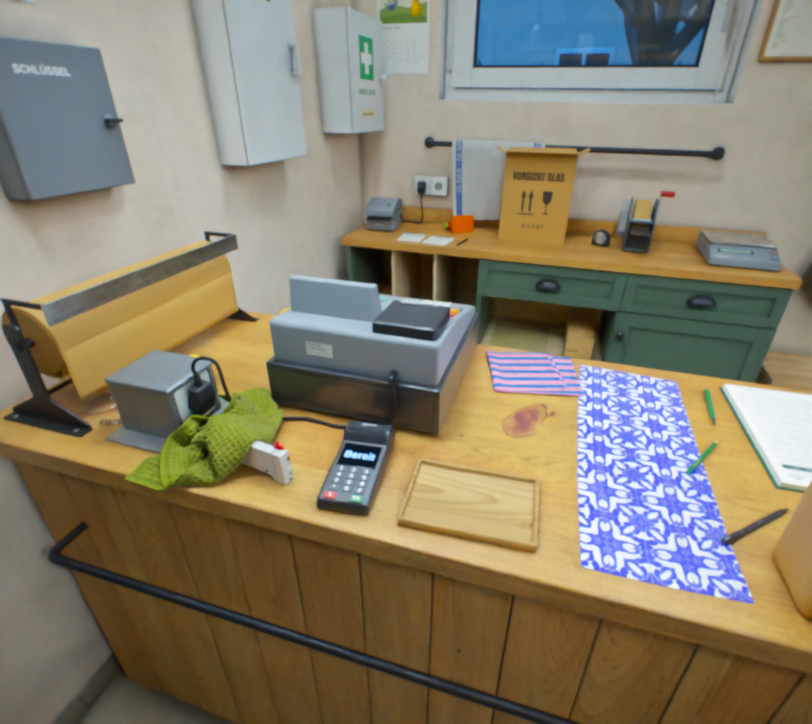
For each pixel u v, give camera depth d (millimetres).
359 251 2250
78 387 812
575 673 692
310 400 863
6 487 973
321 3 1818
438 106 2151
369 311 824
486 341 2287
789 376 1987
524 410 894
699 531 643
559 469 750
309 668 923
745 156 1912
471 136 2169
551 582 573
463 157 2151
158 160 1210
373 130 2100
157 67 1166
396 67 2124
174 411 764
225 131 1371
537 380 984
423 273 2539
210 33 1256
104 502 854
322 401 856
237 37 1267
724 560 603
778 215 1972
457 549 613
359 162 2355
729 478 738
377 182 2393
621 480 729
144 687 1298
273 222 1731
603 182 2102
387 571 709
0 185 882
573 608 579
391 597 737
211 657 1027
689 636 545
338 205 2207
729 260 1777
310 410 884
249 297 1660
